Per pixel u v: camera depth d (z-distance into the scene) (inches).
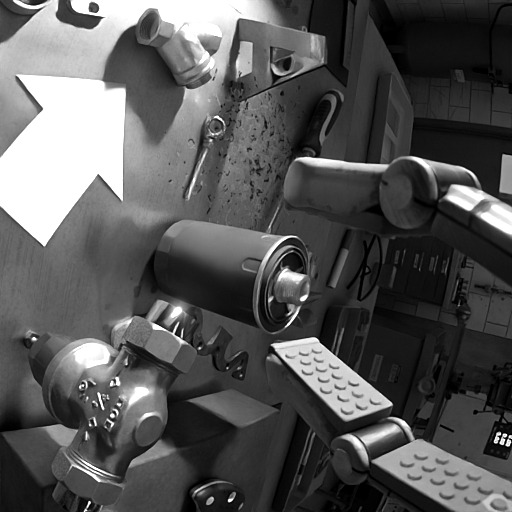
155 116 12.63
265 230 19.55
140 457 10.46
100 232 11.81
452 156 123.58
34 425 10.55
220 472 13.97
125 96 11.44
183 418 14.07
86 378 7.65
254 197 18.23
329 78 22.29
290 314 12.65
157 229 13.78
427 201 2.23
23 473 8.02
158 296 14.42
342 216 3.03
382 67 32.05
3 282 9.31
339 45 22.45
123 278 12.91
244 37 14.83
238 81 15.55
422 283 102.50
